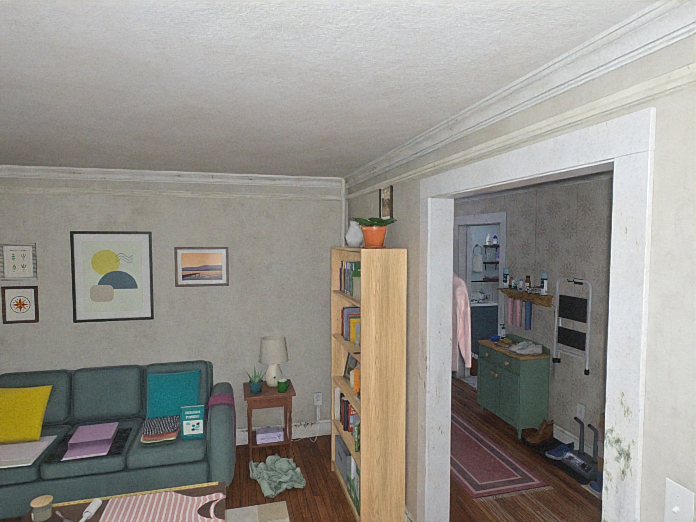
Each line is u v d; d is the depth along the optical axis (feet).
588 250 12.071
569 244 12.748
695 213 3.395
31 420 10.139
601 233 11.637
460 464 11.901
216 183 12.504
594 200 11.846
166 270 12.313
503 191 15.716
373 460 8.934
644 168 3.744
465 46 4.219
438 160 7.387
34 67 4.742
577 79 4.469
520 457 12.325
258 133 7.696
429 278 7.974
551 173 4.912
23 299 11.433
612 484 4.109
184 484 9.971
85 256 11.748
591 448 11.987
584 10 3.554
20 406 10.207
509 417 13.757
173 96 5.703
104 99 5.827
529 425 13.465
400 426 9.046
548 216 13.578
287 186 13.046
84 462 9.345
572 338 12.387
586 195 12.111
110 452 9.535
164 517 7.358
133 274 12.076
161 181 12.130
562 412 13.118
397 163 9.355
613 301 4.069
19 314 11.429
